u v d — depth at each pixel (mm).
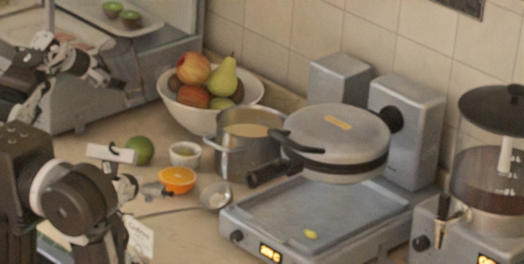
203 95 3347
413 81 3176
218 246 2984
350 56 3288
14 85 2914
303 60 3398
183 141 3355
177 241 2990
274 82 3490
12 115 2861
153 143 3338
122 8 3527
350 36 3270
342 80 3133
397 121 3027
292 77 3441
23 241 2661
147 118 3440
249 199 2991
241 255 2961
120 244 2674
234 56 3564
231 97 3409
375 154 2867
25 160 2558
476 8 2991
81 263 2572
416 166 3051
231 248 2981
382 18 3186
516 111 2753
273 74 3485
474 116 2743
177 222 3053
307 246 2874
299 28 3377
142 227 2870
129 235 2734
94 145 2727
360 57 3267
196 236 3011
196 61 3335
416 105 2998
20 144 2559
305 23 3358
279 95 3444
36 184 2527
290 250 2861
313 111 2959
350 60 3202
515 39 2949
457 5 3024
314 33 3347
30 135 2589
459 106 2781
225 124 3267
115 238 2660
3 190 2564
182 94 3338
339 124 2915
